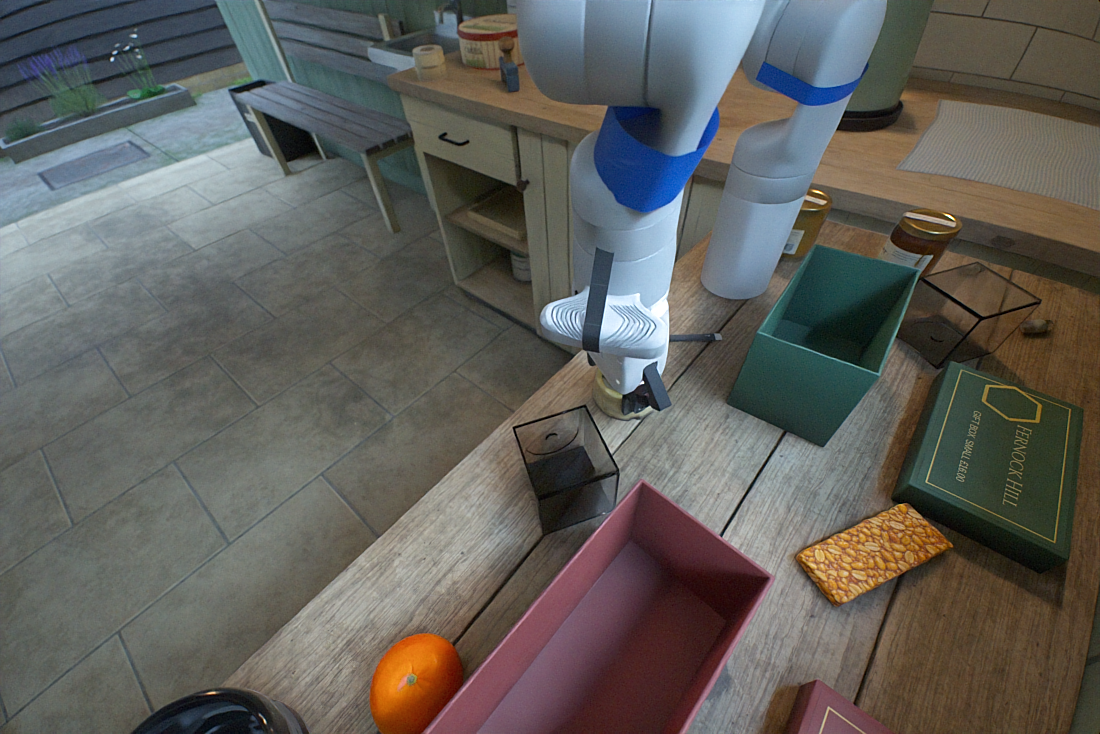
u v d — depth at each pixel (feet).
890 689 1.097
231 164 10.544
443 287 6.928
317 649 1.233
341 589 1.330
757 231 1.815
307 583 4.067
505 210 5.599
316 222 8.525
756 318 1.978
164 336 6.537
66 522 4.652
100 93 12.718
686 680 1.120
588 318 0.983
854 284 1.686
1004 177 2.406
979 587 1.229
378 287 7.020
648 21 0.588
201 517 4.586
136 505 4.732
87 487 4.922
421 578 1.332
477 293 6.182
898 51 2.635
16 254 8.396
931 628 1.175
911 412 1.606
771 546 1.329
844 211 2.576
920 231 1.863
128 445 5.264
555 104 3.673
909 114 3.014
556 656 1.169
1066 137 2.667
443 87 4.148
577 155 0.864
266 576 4.138
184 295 7.180
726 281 2.026
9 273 7.969
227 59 14.420
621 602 1.241
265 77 10.655
